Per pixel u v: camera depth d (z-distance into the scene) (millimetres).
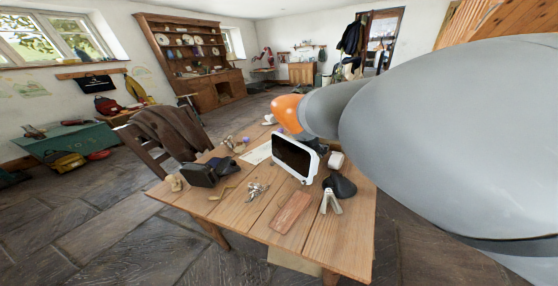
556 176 78
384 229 1102
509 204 83
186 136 979
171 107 940
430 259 935
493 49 110
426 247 991
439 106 99
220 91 4301
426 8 3631
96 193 1600
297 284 877
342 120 151
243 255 1023
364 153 127
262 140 941
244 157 800
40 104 2080
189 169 580
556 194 77
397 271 899
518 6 1563
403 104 107
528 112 88
